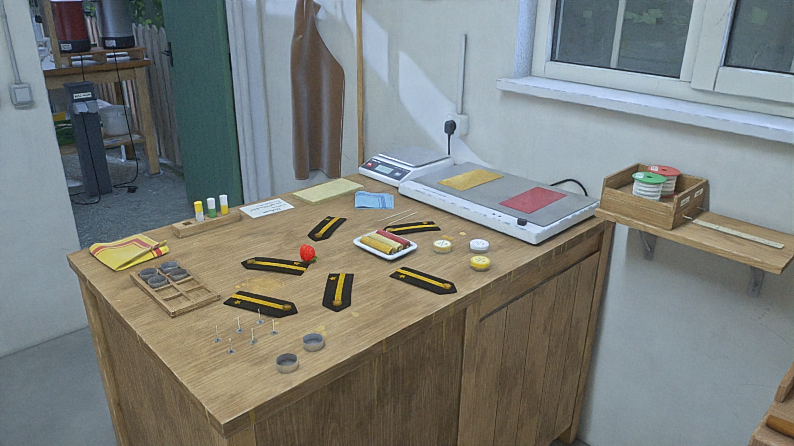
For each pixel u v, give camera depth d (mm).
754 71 1410
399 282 1297
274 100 2869
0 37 2071
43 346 2461
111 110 4566
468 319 1296
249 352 1052
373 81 2306
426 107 2134
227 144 3157
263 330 1117
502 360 1475
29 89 2145
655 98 1581
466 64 1948
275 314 1161
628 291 1729
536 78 1845
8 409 2100
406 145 2265
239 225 1572
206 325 1130
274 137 2960
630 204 1437
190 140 3653
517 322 1471
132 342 1249
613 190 1461
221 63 2967
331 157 2597
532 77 1862
